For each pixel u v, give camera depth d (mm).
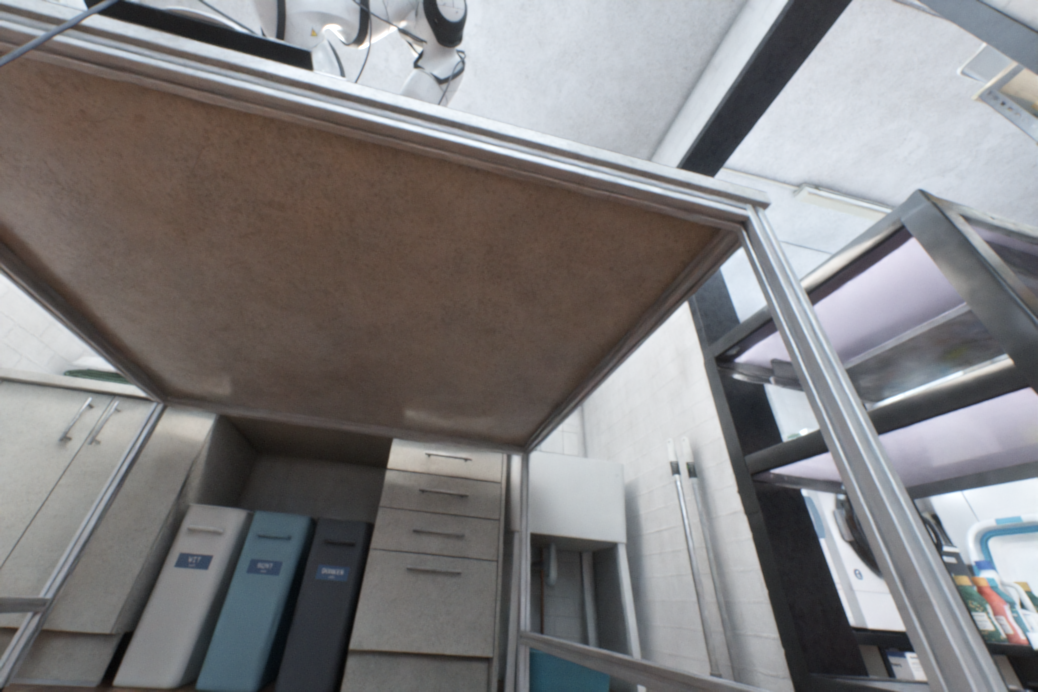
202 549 1385
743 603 1187
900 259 944
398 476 1603
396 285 855
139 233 777
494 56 1910
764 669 1088
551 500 1688
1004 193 2316
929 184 2301
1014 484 2153
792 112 2029
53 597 1110
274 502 1955
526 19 1782
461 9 876
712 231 682
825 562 1143
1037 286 847
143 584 1303
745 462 1089
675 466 1433
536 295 852
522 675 1239
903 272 977
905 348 1069
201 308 976
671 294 787
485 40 1859
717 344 1280
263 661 1273
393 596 1384
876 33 1740
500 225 701
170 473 1437
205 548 1388
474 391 1258
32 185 697
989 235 872
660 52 1852
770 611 1101
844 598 1675
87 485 1364
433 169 619
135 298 960
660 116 2088
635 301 846
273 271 844
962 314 943
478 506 1608
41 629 1157
